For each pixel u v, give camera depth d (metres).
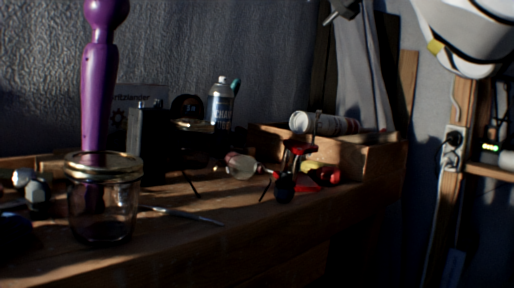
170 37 1.051
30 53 0.767
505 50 0.284
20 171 0.544
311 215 0.708
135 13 0.951
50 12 0.778
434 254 1.072
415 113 1.587
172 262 0.466
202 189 0.699
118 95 0.784
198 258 0.500
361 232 1.006
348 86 1.437
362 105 1.408
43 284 0.337
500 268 1.406
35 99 0.796
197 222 0.547
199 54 1.140
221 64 1.214
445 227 1.052
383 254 1.342
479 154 1.072
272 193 0.723
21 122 0.780
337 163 0.903
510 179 0.943
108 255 0.416
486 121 1.383
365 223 0.994
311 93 1.565
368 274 1.044
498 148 1.061
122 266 0.409
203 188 0.704
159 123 0.670
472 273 1.475
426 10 0.291
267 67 1.393
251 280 0.606
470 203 1.428
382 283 1.338
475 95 1.441
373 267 1.340
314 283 1.600
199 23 1.120
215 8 1.154
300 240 0.696
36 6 0.750
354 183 0.859
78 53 0.853
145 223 0.519
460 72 0.683
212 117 0.917
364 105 1.409
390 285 1.335
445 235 1.061
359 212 0.884
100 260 0.402
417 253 1.611
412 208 1.618
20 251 0.385
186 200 0.631
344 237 1.393
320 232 0.750
